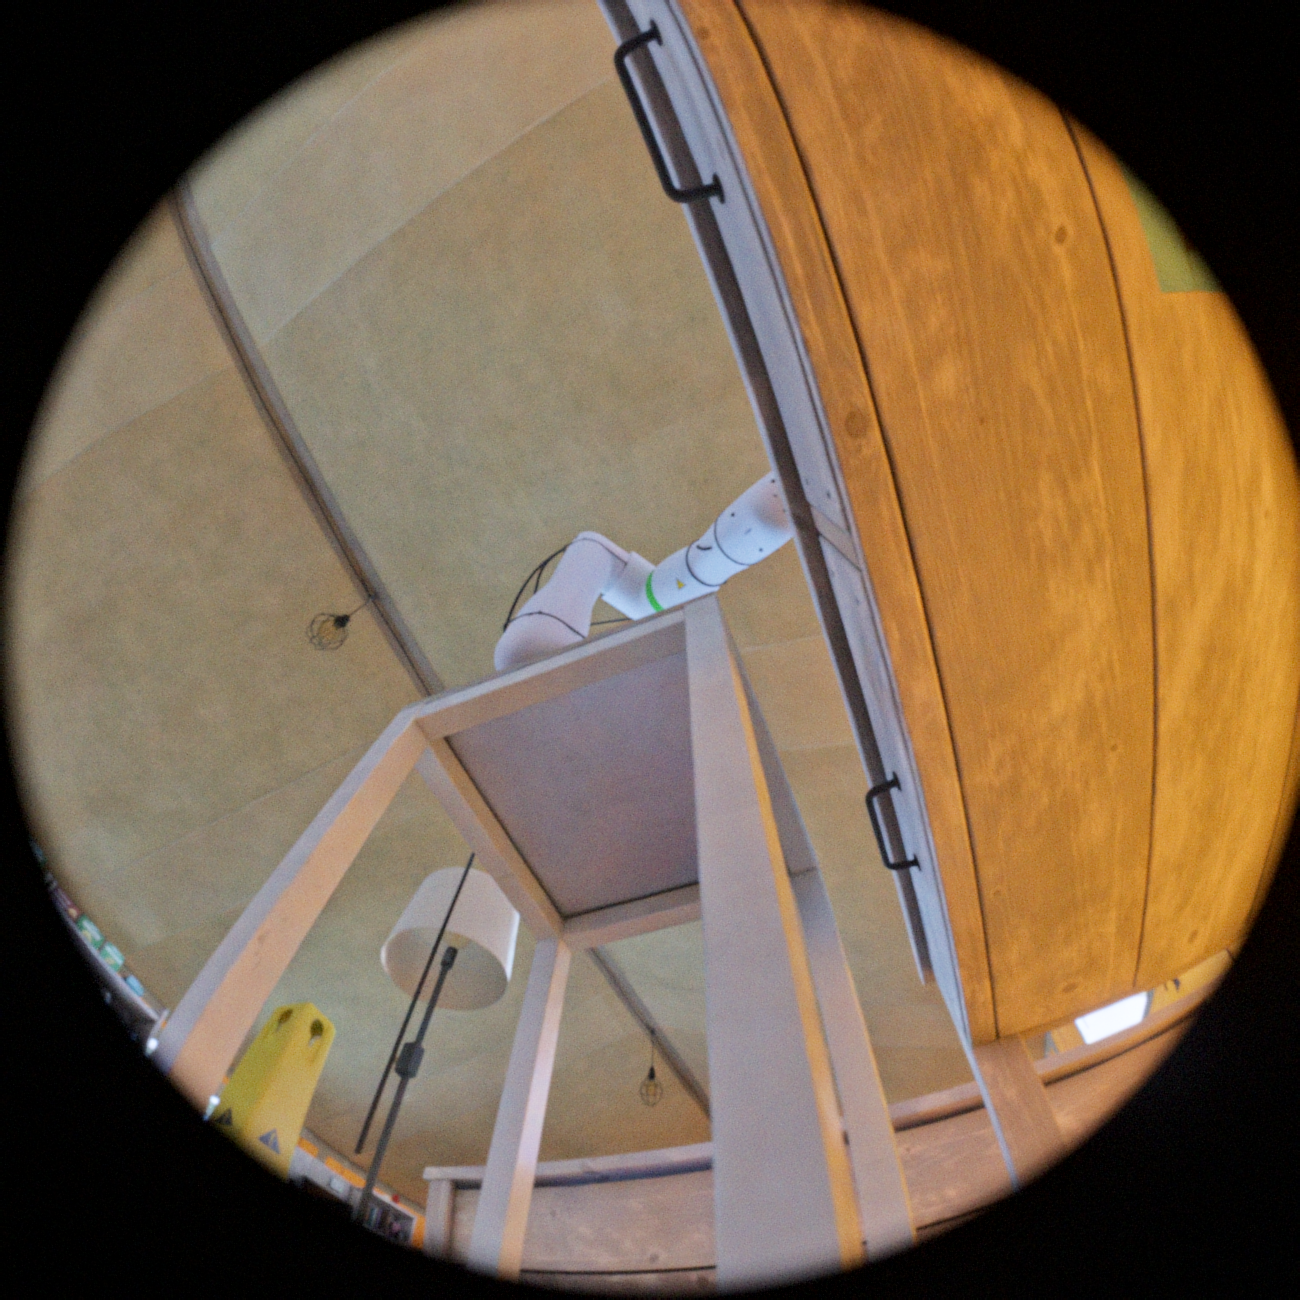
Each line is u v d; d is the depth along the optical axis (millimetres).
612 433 1984
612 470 2050
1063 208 329
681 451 1938
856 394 383
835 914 2807
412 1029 3514
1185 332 353
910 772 529
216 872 2908
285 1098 906
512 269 1823
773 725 2395
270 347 2306
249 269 2146
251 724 2766
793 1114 173
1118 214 325
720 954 241
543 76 1512
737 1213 150
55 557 2285
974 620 446
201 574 2515
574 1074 4038
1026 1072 621
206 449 2403
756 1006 214
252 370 2382
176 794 2733
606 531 2188
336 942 3191
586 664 641
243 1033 343
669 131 453
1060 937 593
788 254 350
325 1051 1047
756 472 1892
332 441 2426
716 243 490
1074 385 374
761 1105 179
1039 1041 2867
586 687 695
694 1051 4103
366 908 3192
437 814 3196
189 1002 335
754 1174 160
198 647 2596
